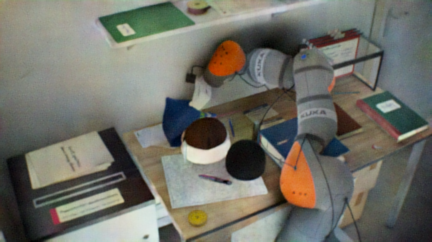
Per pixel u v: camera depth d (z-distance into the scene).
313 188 1.457
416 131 2.252
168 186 1.980
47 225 1.583
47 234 1.551
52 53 1.892
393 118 2.311
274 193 1.954
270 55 1.798
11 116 1.950
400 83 3.184
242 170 1.976
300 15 2.412
